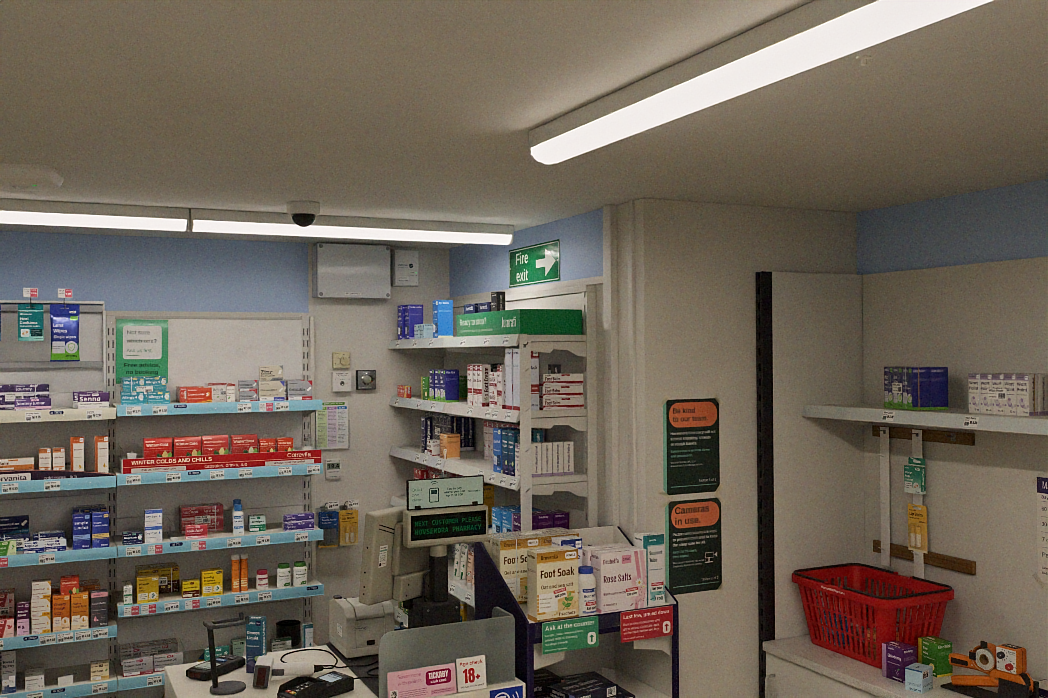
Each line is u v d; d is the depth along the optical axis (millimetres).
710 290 3278
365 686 2702
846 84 1837
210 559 4175
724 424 3298
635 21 1477
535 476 3362
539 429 3689
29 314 3714
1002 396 2804
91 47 1582
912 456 3281
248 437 3973
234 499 4137
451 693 2642
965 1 1201
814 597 3220
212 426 4182
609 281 3311
